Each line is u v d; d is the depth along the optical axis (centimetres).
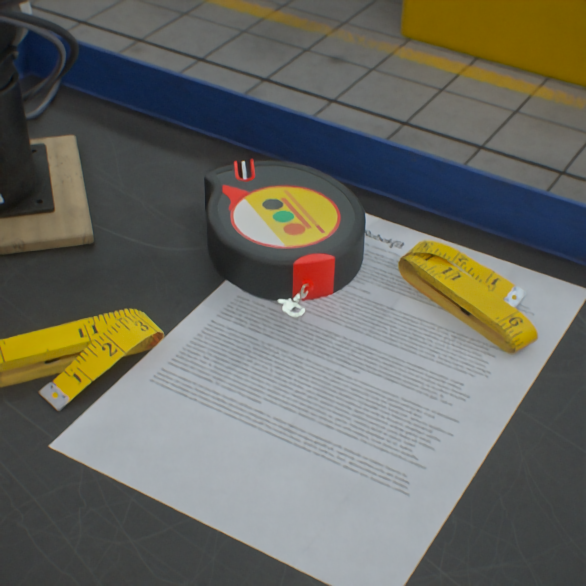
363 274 74.4
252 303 71.8
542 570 55.8
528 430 63.4
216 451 61.6
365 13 306.9
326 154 83.1
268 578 55.0
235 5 309.2
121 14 303.1
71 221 76.9
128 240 76.9
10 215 77.0
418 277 72.7
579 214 74.1
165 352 67.9
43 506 58.3
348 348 68.6
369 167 81.5
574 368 67.6
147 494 59.1
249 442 62.2
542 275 74.7
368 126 258.7
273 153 85.9
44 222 76.7
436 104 267.5
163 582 54.7
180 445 61.9
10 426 62.8
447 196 79.2
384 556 56.2
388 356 68.1
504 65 284.2
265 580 54.9
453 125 259.8
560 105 268.4
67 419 63.3
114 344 65.6
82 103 91.8
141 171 83.9
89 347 65.6
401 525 57.8
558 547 56.9
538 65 278.8
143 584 54.6
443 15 285.4
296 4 310.6
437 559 56.2
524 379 66.7
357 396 65.2
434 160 78.1
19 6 73.2
